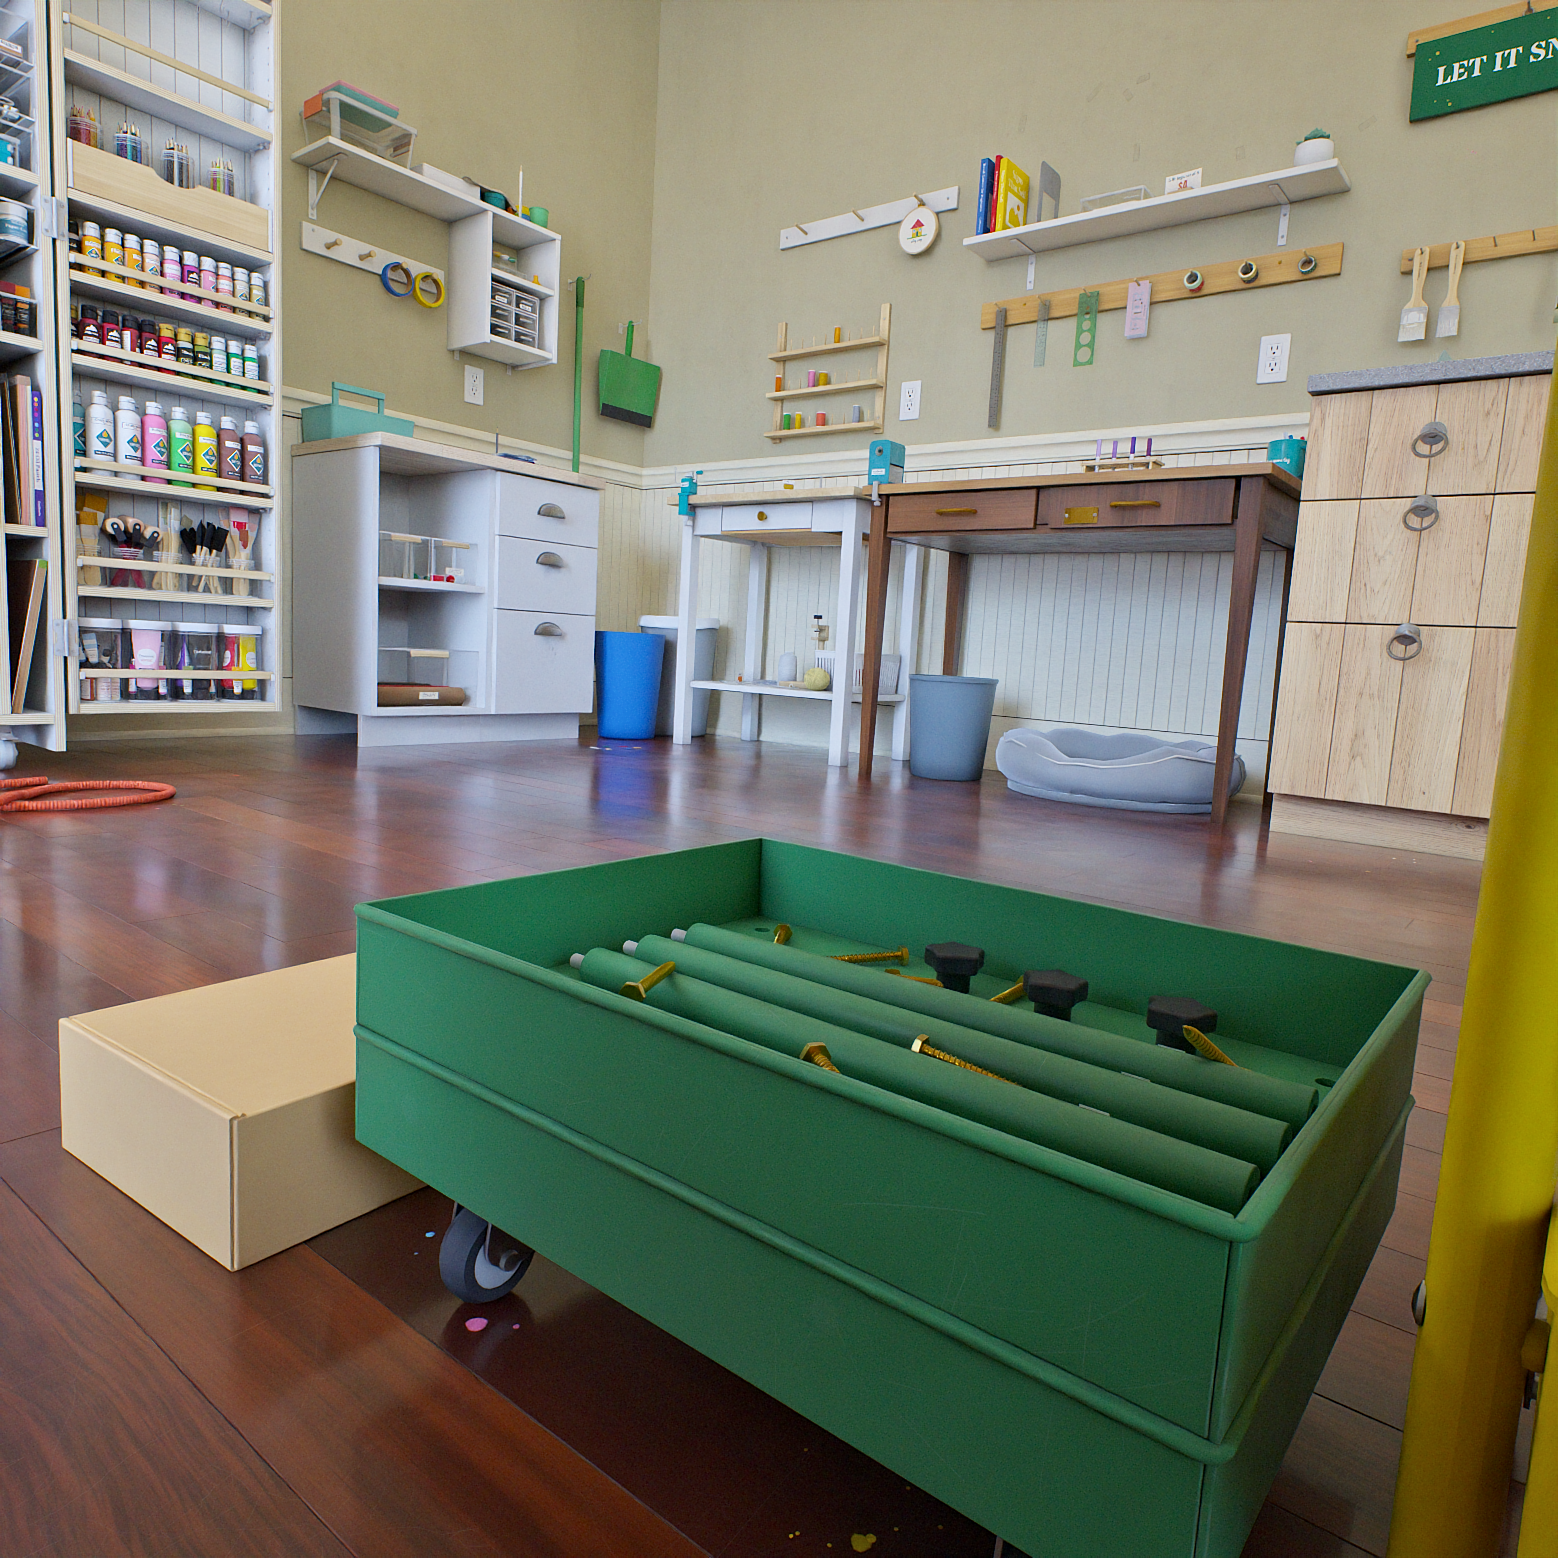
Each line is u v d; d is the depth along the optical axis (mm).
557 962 598
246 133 2270
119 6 2145
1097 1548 284
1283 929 1364
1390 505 1986
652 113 3794
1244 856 1888
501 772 2447
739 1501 405
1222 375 2672
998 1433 301
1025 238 2857
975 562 3132
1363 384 1983
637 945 589
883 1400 325
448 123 3186
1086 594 2928
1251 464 2159
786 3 3428
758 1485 414
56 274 2034
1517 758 233
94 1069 605
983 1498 305
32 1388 443
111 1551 369
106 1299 503
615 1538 386
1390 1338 528
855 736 3421
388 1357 474
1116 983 578
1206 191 2527
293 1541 377
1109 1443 280
